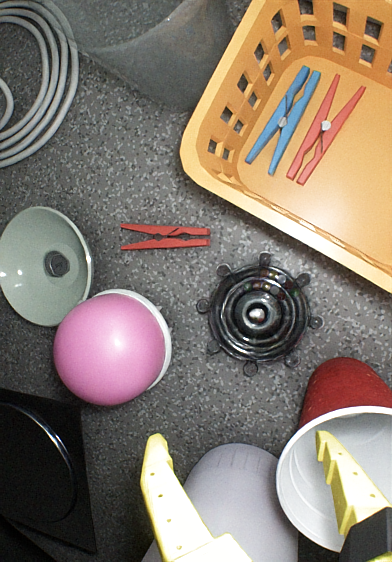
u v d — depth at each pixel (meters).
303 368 0.244
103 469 0.319
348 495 0.100
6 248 0.285
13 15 0.285
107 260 0.285
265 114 0.225
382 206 0.210
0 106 0.302
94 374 0.198
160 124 0.254
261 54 0.224
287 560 0.174
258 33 0.164
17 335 0.331
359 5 0.147
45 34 0.276
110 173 0.273
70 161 0.284
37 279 0.299
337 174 0.216
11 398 0.277
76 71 0.266
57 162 0.289
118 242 0.280
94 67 0.265
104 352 0.197
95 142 0.274
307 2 0.208
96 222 0.284
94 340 0.198
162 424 0.290
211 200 0.250
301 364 0.244
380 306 0.222
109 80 0.263
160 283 0.272
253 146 0.221
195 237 0.257
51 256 0.291
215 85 0.165
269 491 0.214
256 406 0.260
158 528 0.095
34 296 0.296
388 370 0.225
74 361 0.200
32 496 0.285
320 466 0.188
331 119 0.212
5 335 0.337
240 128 0.236
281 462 0.145
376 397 0.152
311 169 0.211
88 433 0.318
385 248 0.213
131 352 0.201
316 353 0.240
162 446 0.129
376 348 0.226
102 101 0.267
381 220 0.211
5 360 0.342
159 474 0.115
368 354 0.228
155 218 0.266
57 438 0.269
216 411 0.272
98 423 0.313
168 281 0.270
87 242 0.266
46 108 0.283
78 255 0.284
